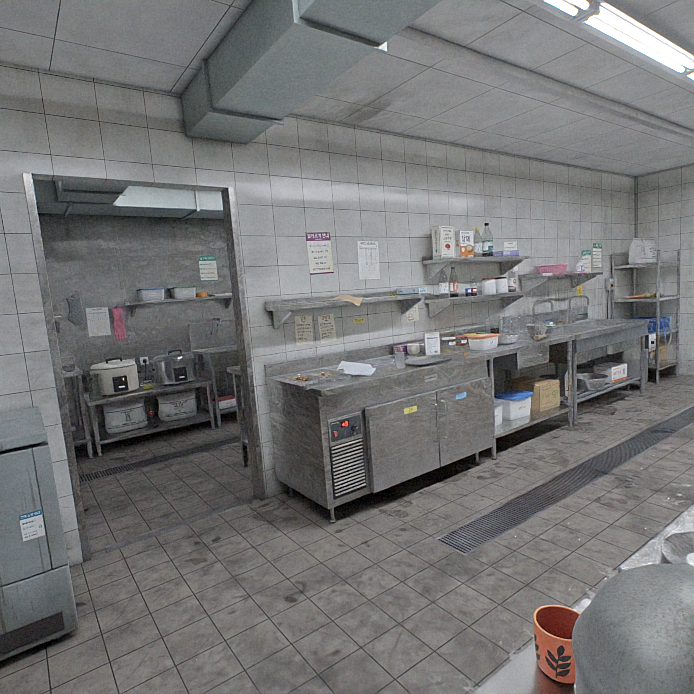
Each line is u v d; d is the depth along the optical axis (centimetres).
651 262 590.2
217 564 248.8
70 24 202.5
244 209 304.2
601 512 272.4
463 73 278.3
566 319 534.3
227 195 299.2
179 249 540.1
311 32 179.8
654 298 557.0
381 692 161.7
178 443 473.8
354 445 281.5
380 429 288.1
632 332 489.2
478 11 216.0
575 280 537.5
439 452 321.5
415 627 191.4
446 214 414.3
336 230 347.1
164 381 492.8
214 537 277.7
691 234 576.8
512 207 469.0
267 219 314.1
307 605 210.2
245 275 307.3
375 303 372.9
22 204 235.5
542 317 505.8
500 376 473.7
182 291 523.2
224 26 212.5
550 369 526.7
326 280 344.5
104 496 352.2
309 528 279.8
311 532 274.9
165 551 266.1
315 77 217.1
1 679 180.6
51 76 239.4
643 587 57.9
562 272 480.2
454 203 419.5
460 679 164.5
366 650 181.2
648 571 61.5
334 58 200.9
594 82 305.8
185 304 547.8
